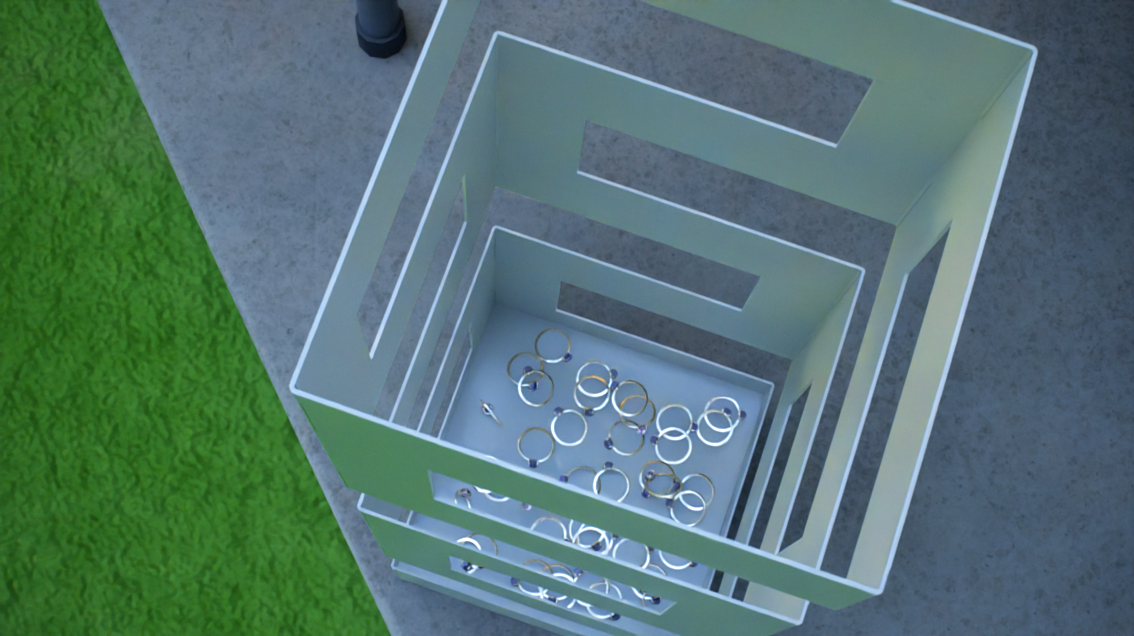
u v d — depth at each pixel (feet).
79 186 3.286
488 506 2.846
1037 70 3.191
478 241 3.050
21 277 3.233
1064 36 3.212
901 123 1.695
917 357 1.526
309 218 3.046
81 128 3.317
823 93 3.156
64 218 3.268
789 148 1.854
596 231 3.065
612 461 2.876
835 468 1.795
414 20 3.154
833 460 1.830
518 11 3.169
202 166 3.061
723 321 2.579
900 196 1.877
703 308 2.549
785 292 2.342
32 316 3.215
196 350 3.214
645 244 3.064
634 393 2.908
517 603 2.807
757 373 3.012
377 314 3.006
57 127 3.315
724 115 1.828
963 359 3.037
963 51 1.507
